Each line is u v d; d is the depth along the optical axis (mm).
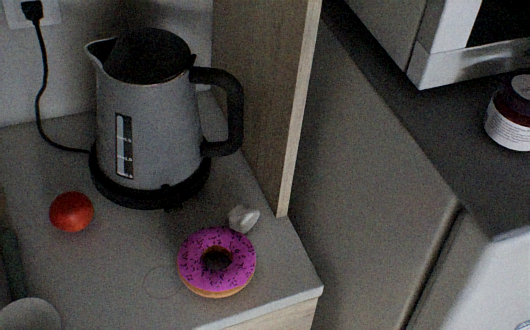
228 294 828
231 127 905
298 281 877
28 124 1011
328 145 852
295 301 872
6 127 1000
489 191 604
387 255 762
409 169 675
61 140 997
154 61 820
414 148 658
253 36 872
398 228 724
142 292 830
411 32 664
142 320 802
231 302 838
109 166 899
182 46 856
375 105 713
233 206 954
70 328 780
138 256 868
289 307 881
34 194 916
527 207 597
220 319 819
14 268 803
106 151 887
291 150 855
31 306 776
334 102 808
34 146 980
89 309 802
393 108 679
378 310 817
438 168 625
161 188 916
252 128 961
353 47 740
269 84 854
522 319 763
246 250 859
